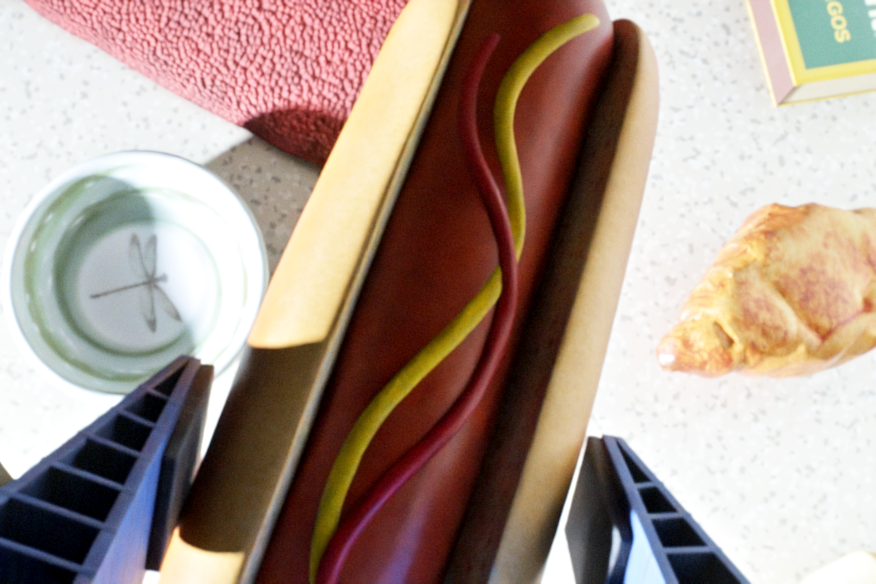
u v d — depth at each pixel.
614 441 0.191
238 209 0.508
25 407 0.509
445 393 0.178
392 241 0.187
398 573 0.171
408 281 0.183
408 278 0.183
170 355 0.508
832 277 0.501
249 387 0.179
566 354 0.183
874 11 0.542
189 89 0.536
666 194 0.546
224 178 0.534
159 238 0.519
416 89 0.191
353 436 0.175
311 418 0.179
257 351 0.182
